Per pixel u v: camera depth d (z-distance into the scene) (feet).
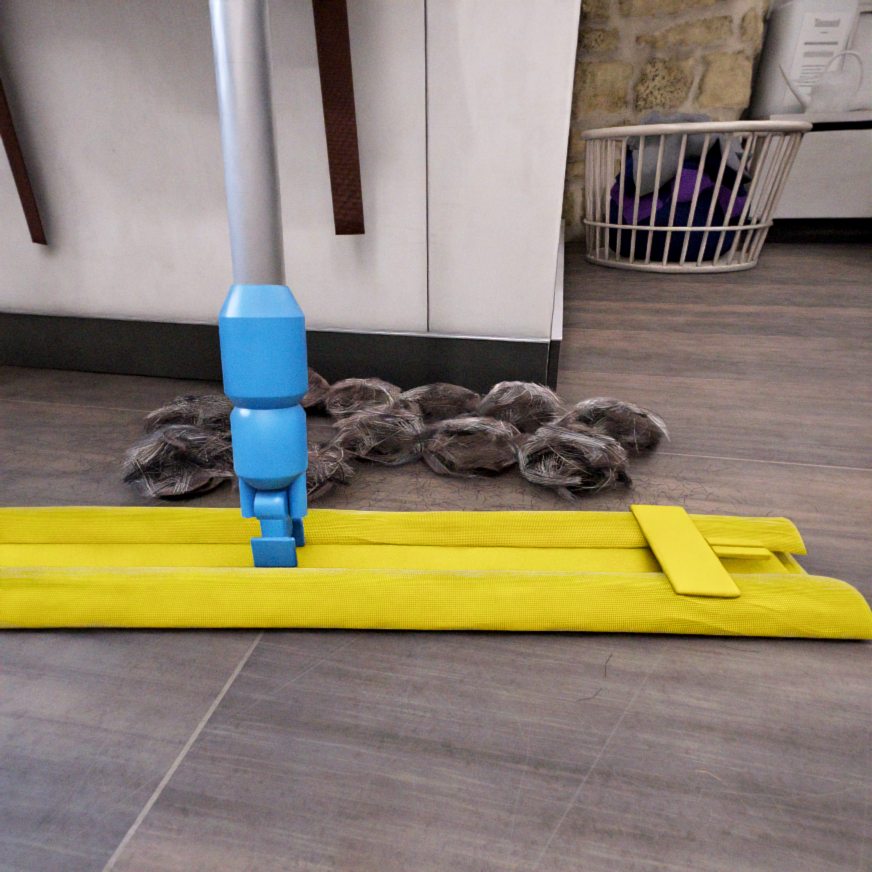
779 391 1.997
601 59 5.293
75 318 2.099
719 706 0.841
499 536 1.127
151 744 0.788
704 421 1.766
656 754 0.773
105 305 2.092
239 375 0.932
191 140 1.802
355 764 0.758
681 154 3.816
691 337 2.627
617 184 4.575
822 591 0.973
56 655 0.931
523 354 1.837
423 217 1.760
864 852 0.674
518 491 1.386
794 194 5.372
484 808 0.708
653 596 0.955
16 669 0.908
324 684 0.872
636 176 4.127
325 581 0.976
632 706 0.839
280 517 1.026
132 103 1.792
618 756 0.769
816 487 1.407
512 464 1.451
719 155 4.048
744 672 0.897
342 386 1.785
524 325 1.833
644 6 5.068
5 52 1.807
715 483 1.422
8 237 2.056
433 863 0.655
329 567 1.060
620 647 0.939
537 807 0.709
